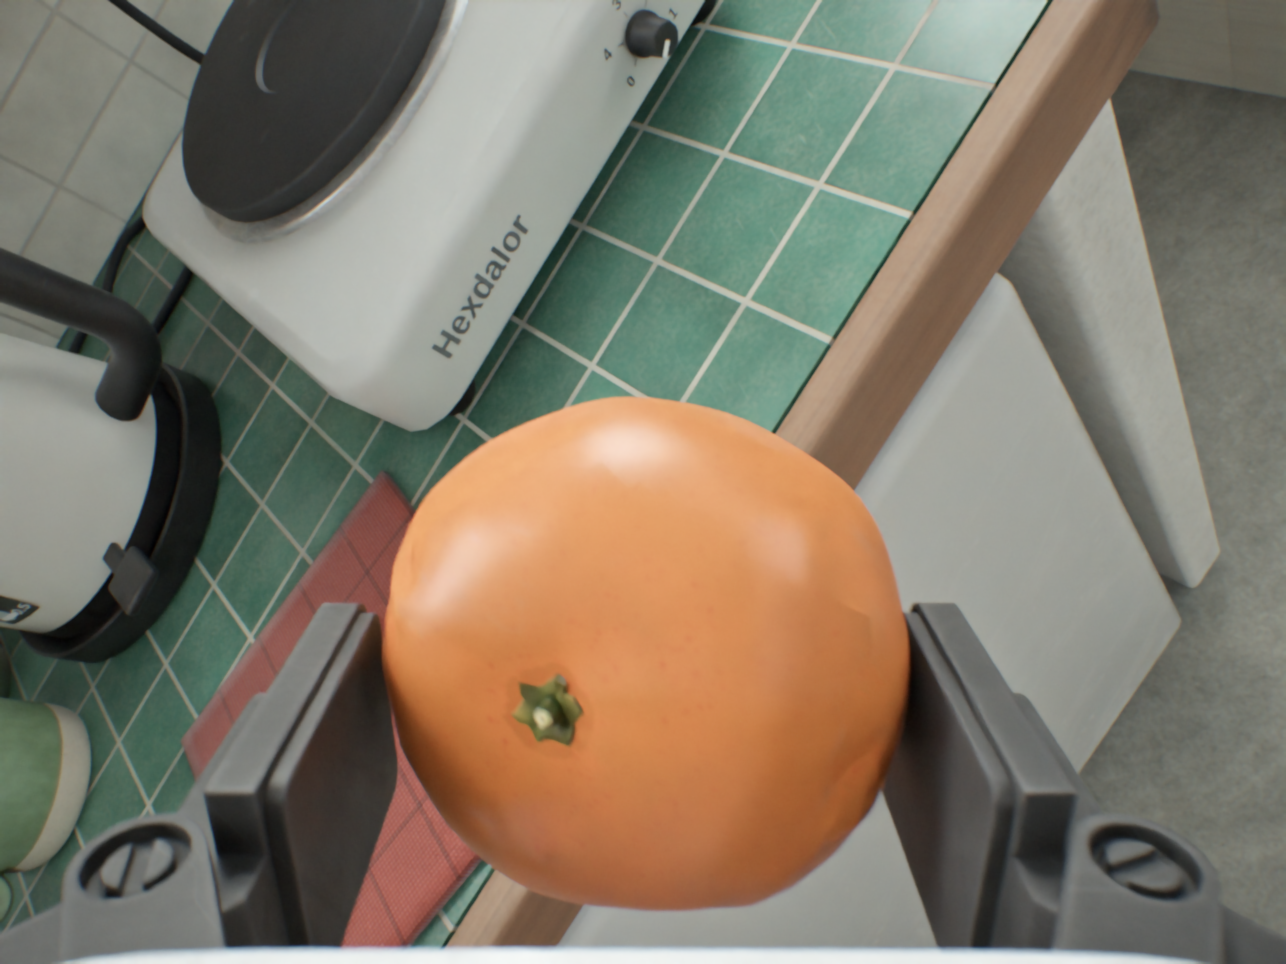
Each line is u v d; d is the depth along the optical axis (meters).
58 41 0.608
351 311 0.374
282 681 0.108
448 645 0.109
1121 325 0.509
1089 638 0.734
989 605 0.536
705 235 0.365
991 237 0.322
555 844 0.110
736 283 0.349
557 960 0.058
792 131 0.356
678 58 0.404
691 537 0.101
